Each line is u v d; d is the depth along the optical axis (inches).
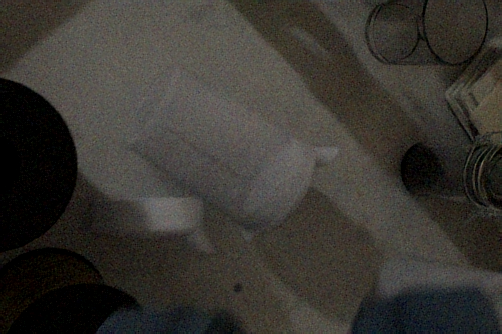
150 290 17.02
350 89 19.23
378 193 20.14
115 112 16.07
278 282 18.82
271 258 18.62
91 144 15.89
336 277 19.75
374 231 20.23
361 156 19.68
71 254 15.84
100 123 15.93
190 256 17.44
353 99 19.32
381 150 20.01
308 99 18.60
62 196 11.79
